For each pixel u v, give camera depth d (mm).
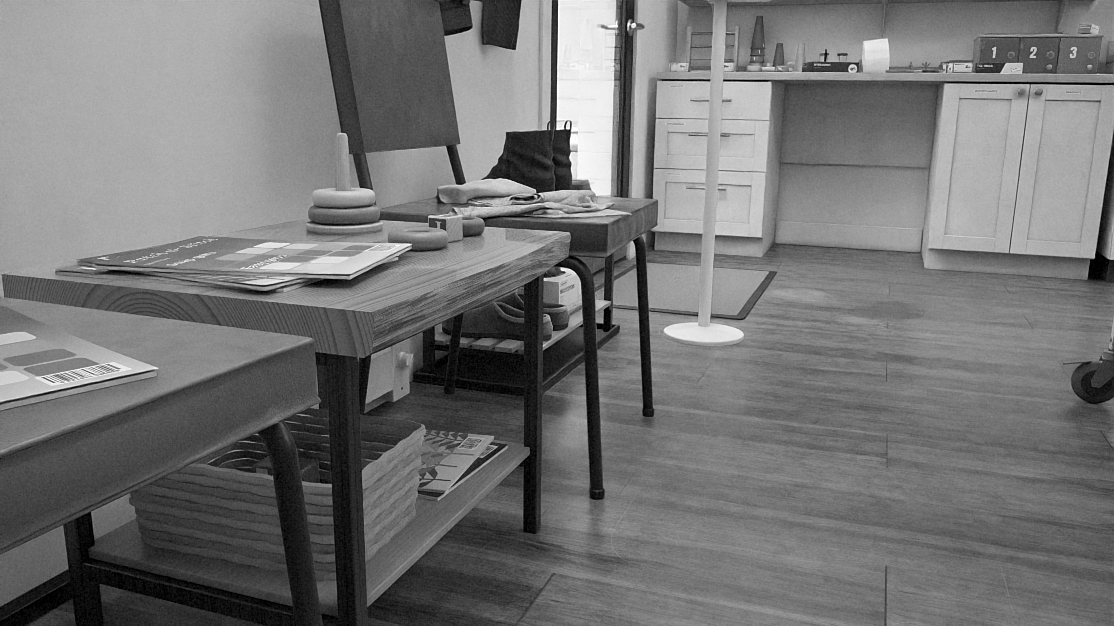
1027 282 3492
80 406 518
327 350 793
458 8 1986
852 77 3644
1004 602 1186
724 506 1466
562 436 1768
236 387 610
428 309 859
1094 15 3774
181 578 963
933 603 1182
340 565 870
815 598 1191
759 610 1161
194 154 1395
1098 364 1997
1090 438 1800
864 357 2376
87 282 876
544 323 2080
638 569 1260
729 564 1278
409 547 1022
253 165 1529
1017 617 1151
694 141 3932
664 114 3946
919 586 1225
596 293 3119
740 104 3826
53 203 1163
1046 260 3611
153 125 1311
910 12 4013
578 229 1409
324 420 1138
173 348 645
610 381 2131
